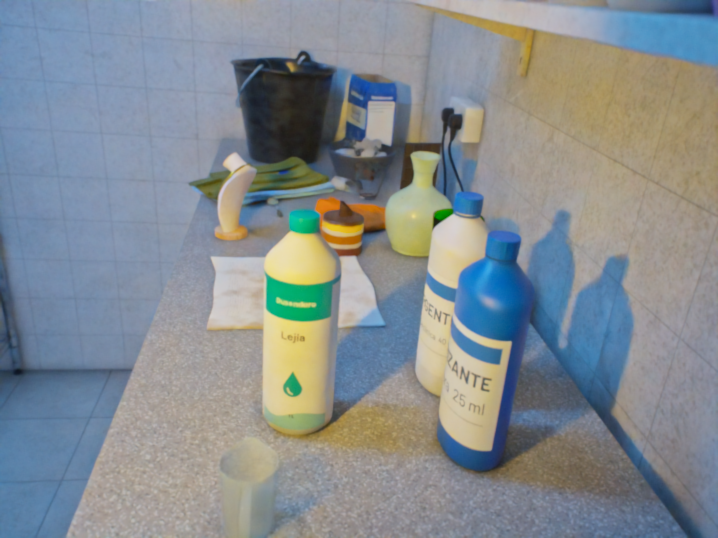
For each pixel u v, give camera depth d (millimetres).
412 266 1279
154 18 1991
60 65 2022
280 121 1826
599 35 444
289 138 1856
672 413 790
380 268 1259
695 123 760
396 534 653
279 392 754
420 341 884
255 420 802
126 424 781
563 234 1089
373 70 2116
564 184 1091
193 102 2104
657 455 820
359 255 1312
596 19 449
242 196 1349
